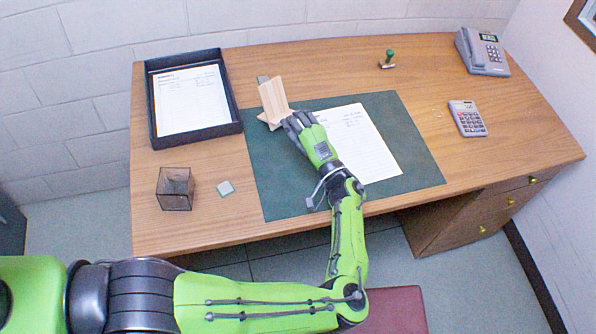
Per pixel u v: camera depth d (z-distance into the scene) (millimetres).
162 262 434
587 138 1244
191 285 435
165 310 396
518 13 1464
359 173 1019
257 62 1250
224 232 886
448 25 1473
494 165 1086
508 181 1088
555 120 1246
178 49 1237
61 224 1607
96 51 1134
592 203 1256
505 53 1457
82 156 1509
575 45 1214
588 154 1250
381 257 1682
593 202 1251
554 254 1483
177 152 1007
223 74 1196
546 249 1531
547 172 1227
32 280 352
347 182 833
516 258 1725
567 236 1401
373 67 1291
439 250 1621
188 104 1101
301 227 918
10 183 1490
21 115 1224
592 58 1151
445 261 1693
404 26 1424
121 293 388
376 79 1255
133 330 368
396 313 1069
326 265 1639
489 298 1595
